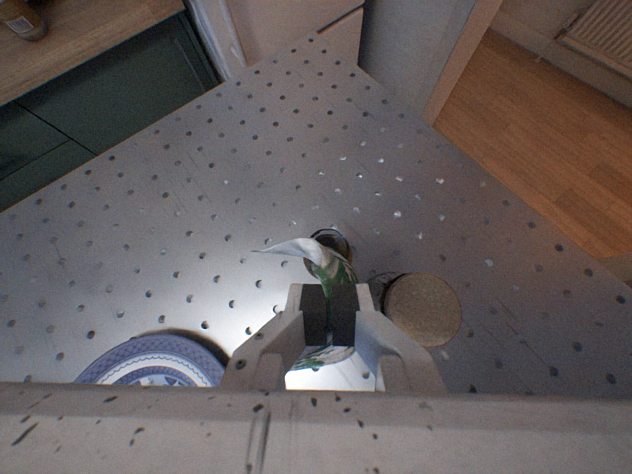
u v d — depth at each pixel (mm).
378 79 1202
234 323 343
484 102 1512
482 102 1513
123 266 381
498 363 314
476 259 352
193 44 679
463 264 351
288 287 355
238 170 426
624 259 954
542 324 320
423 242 365
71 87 584
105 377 312
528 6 1510
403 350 59
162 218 404
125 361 316
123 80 638
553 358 306
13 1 459
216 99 485
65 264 388
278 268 365
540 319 322
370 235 373
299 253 122
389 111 449
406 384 51
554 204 1270
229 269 369
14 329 358
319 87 479
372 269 356
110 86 630
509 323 322
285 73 497
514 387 299
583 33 1349
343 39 889
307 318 77
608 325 315
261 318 343
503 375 304
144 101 707
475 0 705
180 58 684
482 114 1484
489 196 383
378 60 1128
